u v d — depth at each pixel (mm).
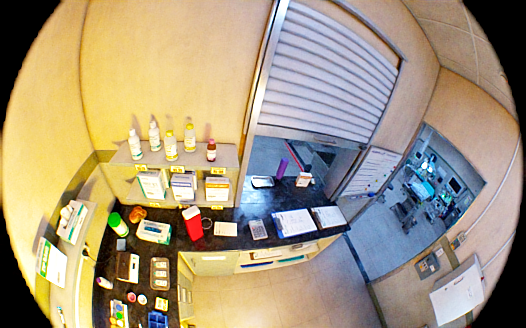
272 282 1478
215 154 654
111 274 482
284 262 1628
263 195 1287
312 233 1075
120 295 415
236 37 481
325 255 1874
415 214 3089
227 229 962
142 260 669
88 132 498
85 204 409
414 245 2118
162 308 480
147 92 528
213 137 776
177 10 324
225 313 1079
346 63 593
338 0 341
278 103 704
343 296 1362
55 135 220
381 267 1721
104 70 356
